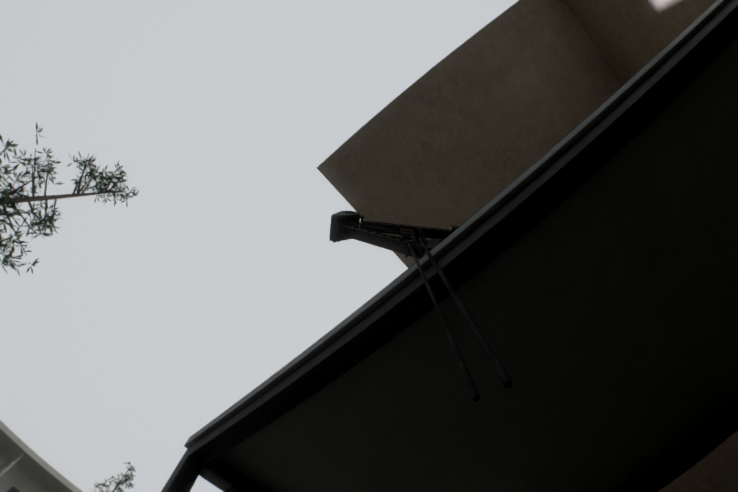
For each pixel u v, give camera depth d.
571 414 0.638
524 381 0.607
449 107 2.138
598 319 0.568
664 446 0.693
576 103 2.105
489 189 2.295
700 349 0.599
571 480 0.712
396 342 0.578
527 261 0.535
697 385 0.631
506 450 0.665
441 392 0.611
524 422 0.640
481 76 2.073
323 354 0.555
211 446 0.604
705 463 0.675
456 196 2.312
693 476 0.676
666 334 0.583
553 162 0.482
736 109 0.446
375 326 0.515
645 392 0.628
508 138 2.191
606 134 0.427
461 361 0.212
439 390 0.610
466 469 0.682
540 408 0.629
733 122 0.454
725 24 0.363
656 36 1.477
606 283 0.547
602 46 1.924
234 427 0.585
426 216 2.354
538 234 0.521
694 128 0.462
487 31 1.982
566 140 0.485
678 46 0.422
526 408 0.628
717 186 0.491
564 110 2.123
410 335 0.574
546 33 1.969
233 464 0.684
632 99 0.425
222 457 0.678
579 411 0.636
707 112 0.452
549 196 0.455
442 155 2.232
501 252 0.480
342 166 2.257
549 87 2.080
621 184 0.495
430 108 2.142
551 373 0.603
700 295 0.557
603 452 0.684
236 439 0.595
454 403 0.620
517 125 2.164
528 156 2.224
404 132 2.190
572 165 0.442
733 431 0.634
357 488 0.701
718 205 0.501
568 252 0.530
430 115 2.156
